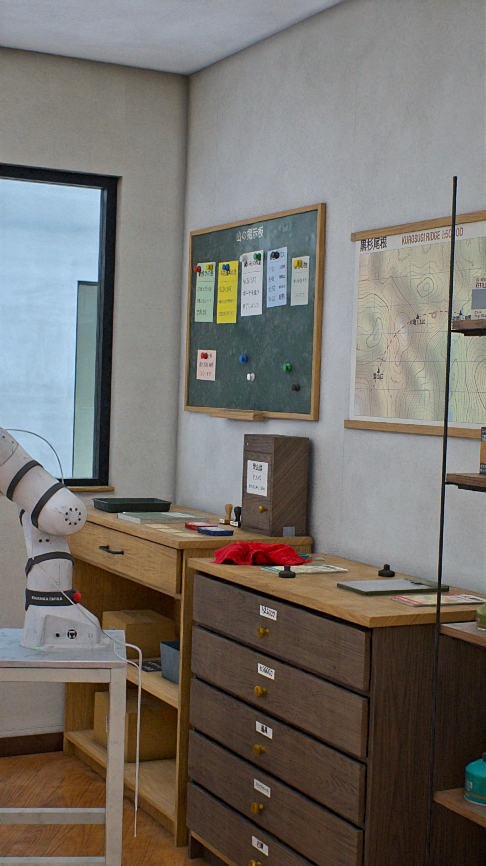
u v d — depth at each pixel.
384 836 2.778
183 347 4.698
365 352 3.585
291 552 3.474
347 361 3.678
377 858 2.772
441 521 2.649
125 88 4.578
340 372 3.712
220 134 4.443
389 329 3.478
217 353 4.410
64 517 3.015
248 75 4.258
